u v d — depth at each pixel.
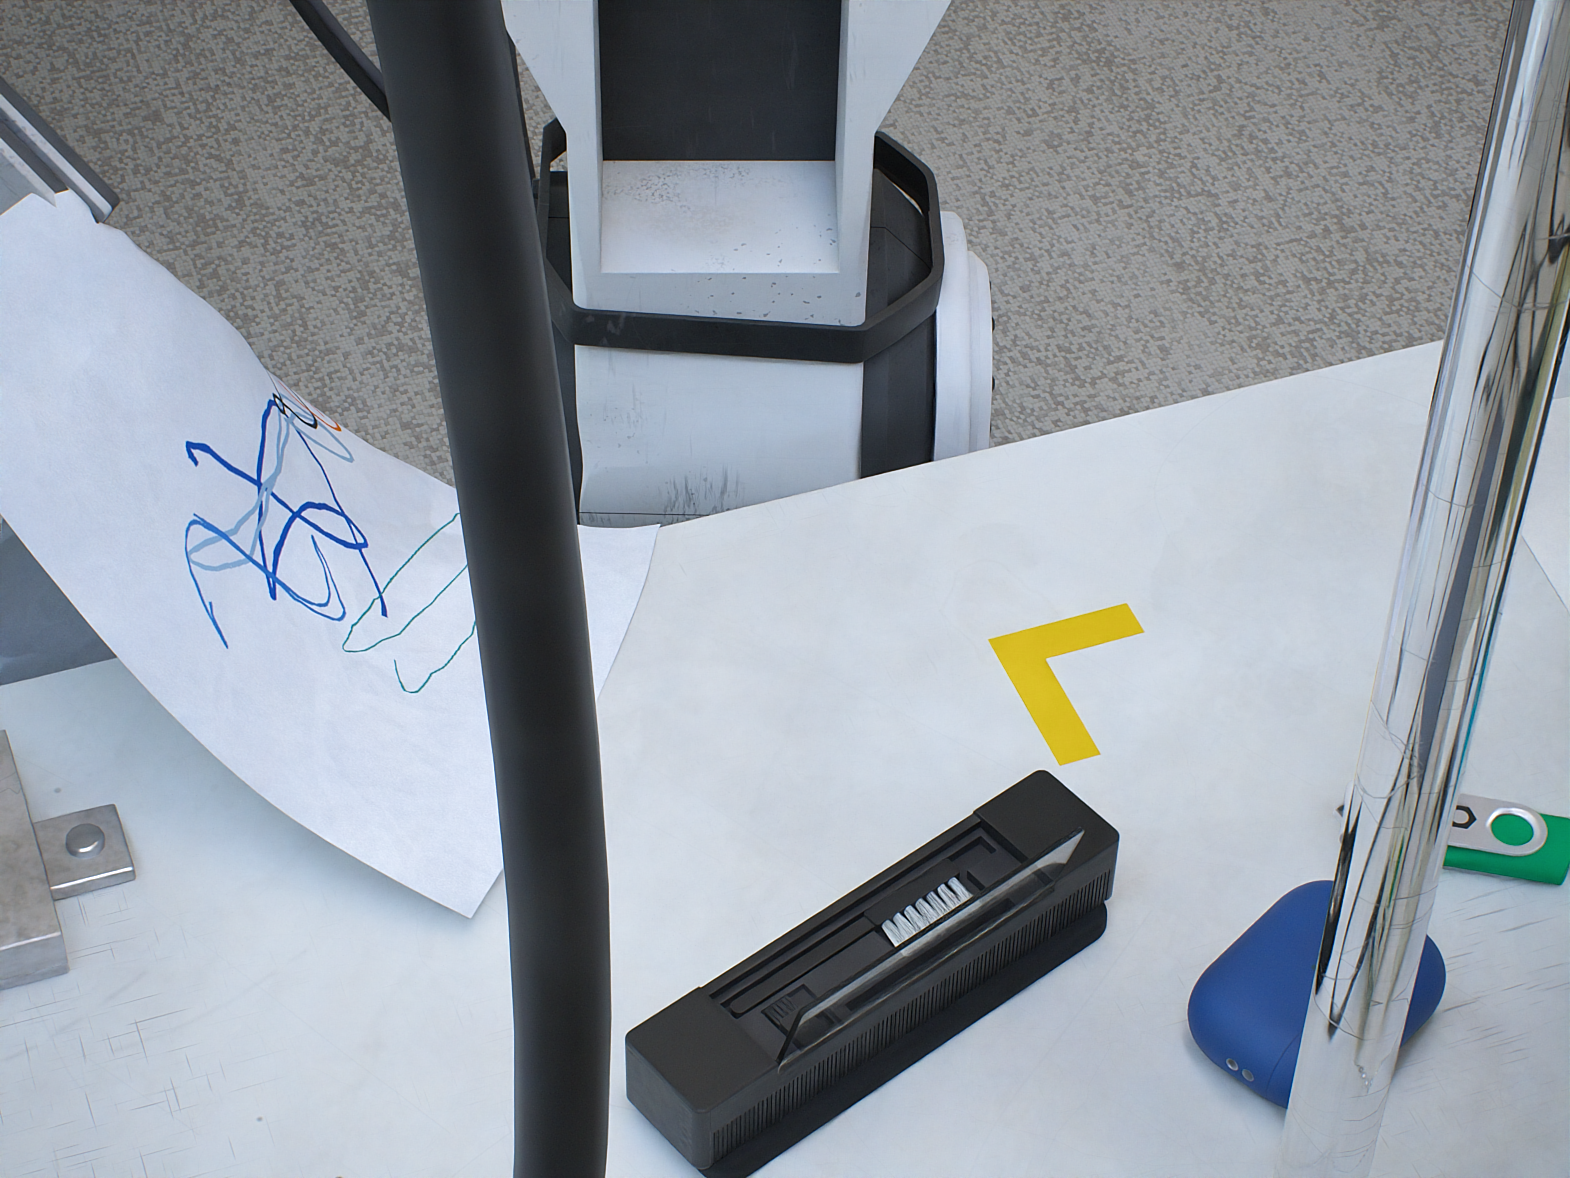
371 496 0.959
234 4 2.519
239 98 2.441
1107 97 2.460
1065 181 2.392
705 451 1.249
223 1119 0.825
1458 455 0.581
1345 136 2.433
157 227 2.340
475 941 0.864
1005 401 2.233
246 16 2.509
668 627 0.942
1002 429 2.214
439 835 0.877
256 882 0.876
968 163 2.404
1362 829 0.654
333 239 2.335
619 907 0.873
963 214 2.365
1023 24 2.519
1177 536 0.970
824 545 0.965
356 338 2.265
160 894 0.873
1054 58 2.491
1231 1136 0.827
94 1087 0.831
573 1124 0.259
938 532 0.970
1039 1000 0.854
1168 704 0.925
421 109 0.194
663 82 1.202
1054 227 2.357
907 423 1.255
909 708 0.922
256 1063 0.837
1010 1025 0.849
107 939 0.863
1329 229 2.361
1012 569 0.960
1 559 0.957
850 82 1.138
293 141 2.408
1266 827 0.895
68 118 2.422
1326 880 0.856
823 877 0.881
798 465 1.254
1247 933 0.845
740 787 0.902
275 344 2.259
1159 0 2.543
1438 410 0.580
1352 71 2.486
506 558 0.219
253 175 2.381
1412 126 2.442
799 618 0.945
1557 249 0.547
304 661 0.896
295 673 0.891
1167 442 0.997
